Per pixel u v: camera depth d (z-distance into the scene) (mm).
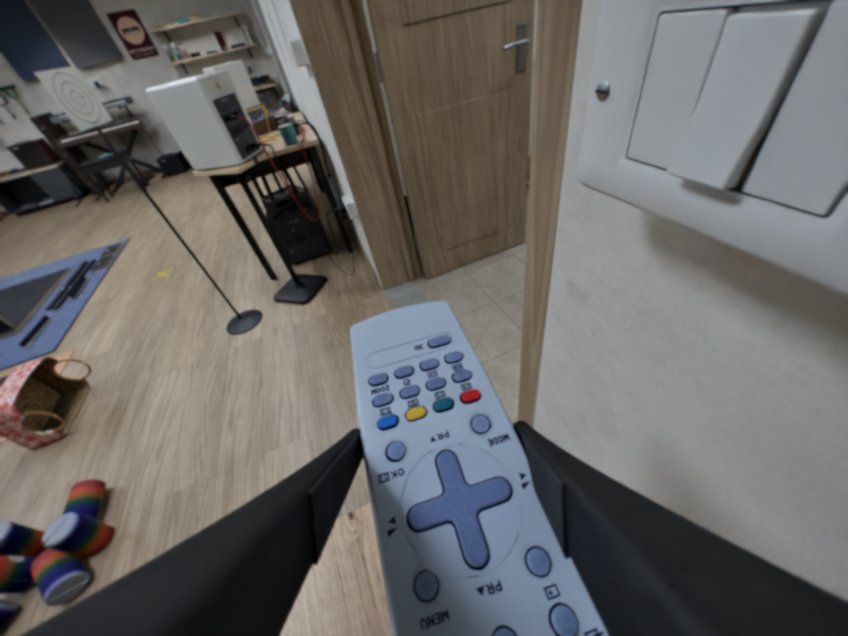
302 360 1688
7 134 4591
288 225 2204
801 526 169
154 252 3029
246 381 1647
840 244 87
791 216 95
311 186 3616
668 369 211
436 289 1926
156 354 1927
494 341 1564
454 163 1625
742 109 94
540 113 232
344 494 104
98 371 1904
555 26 194
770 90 87
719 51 94
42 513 1309
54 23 4133
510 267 1959
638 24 112
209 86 1335
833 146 82
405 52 1286
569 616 83
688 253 171
